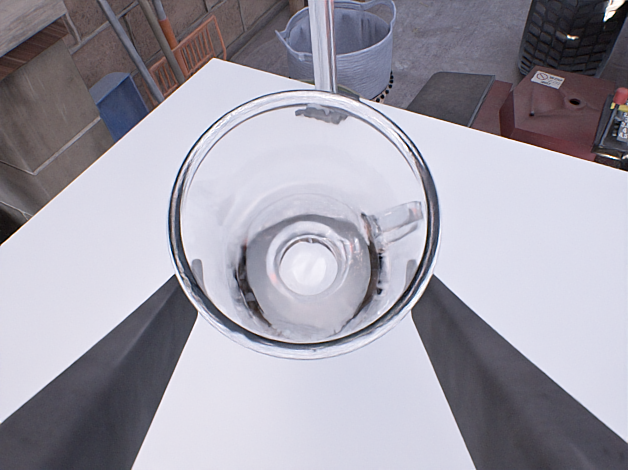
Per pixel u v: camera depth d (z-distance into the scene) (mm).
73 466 77
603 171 530
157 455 382
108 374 96
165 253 504
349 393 401
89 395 89
